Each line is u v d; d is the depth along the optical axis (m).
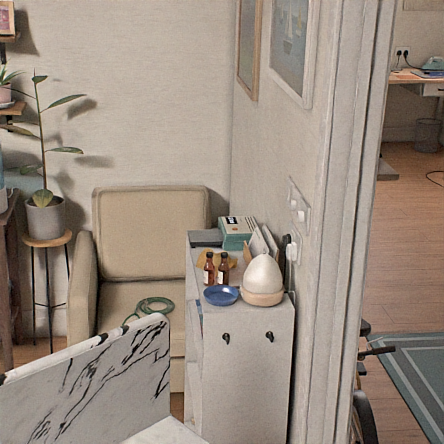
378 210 5.650
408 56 7.290
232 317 2.129
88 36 3.256
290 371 2.227
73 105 3.358
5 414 1.423
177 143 3.488
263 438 2.305
